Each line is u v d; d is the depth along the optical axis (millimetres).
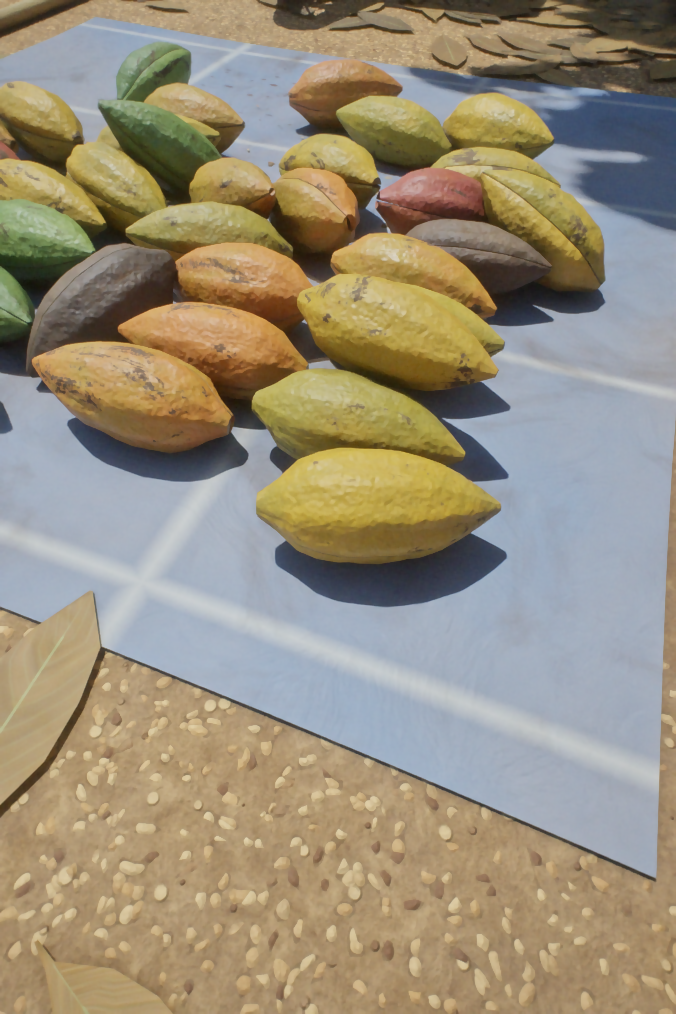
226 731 382
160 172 739
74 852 341
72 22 1303
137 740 378
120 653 410
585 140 952
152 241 634
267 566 455
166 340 520
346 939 317
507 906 327
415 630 423
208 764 369
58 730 376
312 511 397
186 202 820
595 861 340
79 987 302
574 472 518
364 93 919
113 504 491
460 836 347
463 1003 303
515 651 413
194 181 704
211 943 316
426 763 367
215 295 581
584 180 866
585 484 510
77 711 389
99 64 1137
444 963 312
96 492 499
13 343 620
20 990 305
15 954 314
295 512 402
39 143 828
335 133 966
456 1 1443
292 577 449
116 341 564
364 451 417
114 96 1048
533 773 364
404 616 429
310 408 453
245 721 386
